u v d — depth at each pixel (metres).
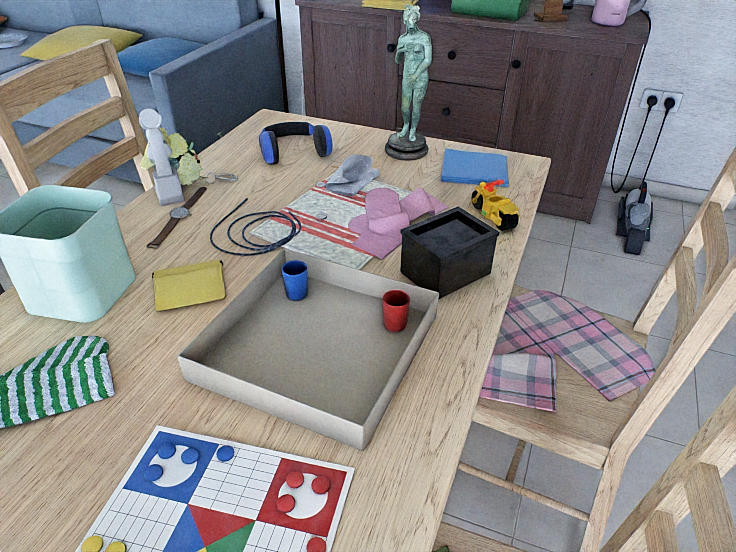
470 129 2.462
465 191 1.250
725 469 0.640
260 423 0.759
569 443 1.126
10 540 0.632
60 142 1.343
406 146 1.348
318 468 0.701
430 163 1.353
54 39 2.772
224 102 2.667
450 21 2.223
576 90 2.219
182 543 0.626
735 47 2.287
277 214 1.160
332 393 0.797
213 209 1.180
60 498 0.672
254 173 1.304
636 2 2.321
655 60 2.416
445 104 2.438
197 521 0.646
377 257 1.055
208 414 0.770
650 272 2.262
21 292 0.894
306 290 0.952
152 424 0.756
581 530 1.426
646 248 2.392
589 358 1.259
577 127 2.299
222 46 2.557
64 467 0.704
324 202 1.199
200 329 0.899
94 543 0.621
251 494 0.673
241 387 0.761
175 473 0.694
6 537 0.634
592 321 1.354
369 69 2.480
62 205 0.953
